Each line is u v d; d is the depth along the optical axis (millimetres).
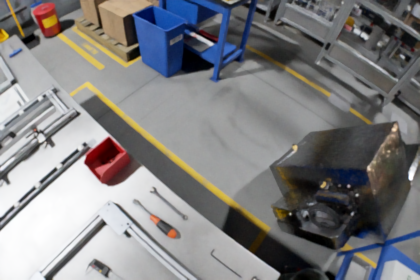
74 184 737
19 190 684
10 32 2308
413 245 1491
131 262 623
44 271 531
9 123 797
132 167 807
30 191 685
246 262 663
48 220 648
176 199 761
